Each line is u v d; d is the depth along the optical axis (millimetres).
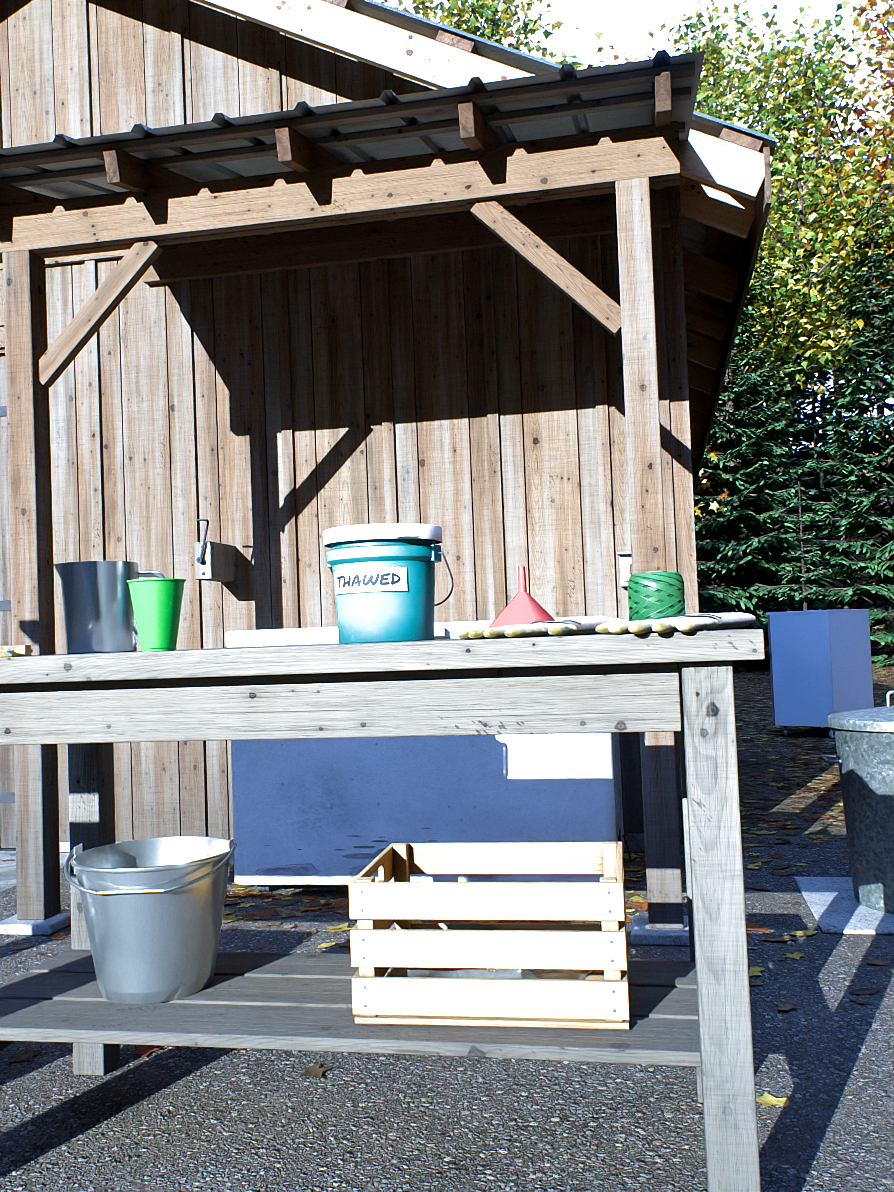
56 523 4339
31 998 1767
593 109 2967
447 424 4034
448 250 4029
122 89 4342
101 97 4359
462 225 4008
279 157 2853
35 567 3141
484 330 4001
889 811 2880
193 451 4215
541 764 3222
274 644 3399
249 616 4164
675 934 2709
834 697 7375
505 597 3953
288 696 1501
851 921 2835
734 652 1340
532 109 2977
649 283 2817
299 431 4149
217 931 1782
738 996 1351
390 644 1427
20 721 1581
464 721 1451
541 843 1818
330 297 4141
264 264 4158
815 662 7435
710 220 3923
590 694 1419
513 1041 1488
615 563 3894
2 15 4458
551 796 3213
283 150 2848
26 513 3152
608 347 3924
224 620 4184
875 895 2928
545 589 3941
